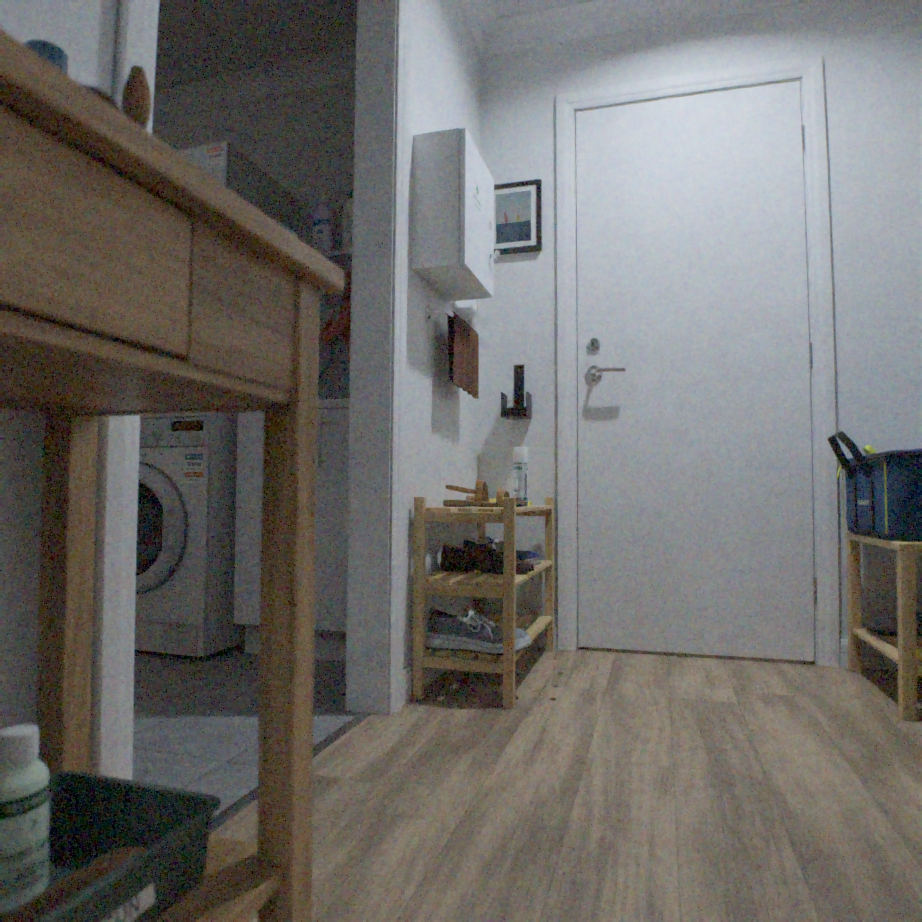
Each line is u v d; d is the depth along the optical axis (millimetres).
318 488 2239
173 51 2768
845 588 2210
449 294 2152
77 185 401
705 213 2400
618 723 1650
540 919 873
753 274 2343
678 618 2360
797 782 1297
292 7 2517
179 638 2258
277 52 2783
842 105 2282
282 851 628
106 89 842
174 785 1270
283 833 629
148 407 675
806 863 1003
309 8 2523
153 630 2294
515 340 2582
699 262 2398
